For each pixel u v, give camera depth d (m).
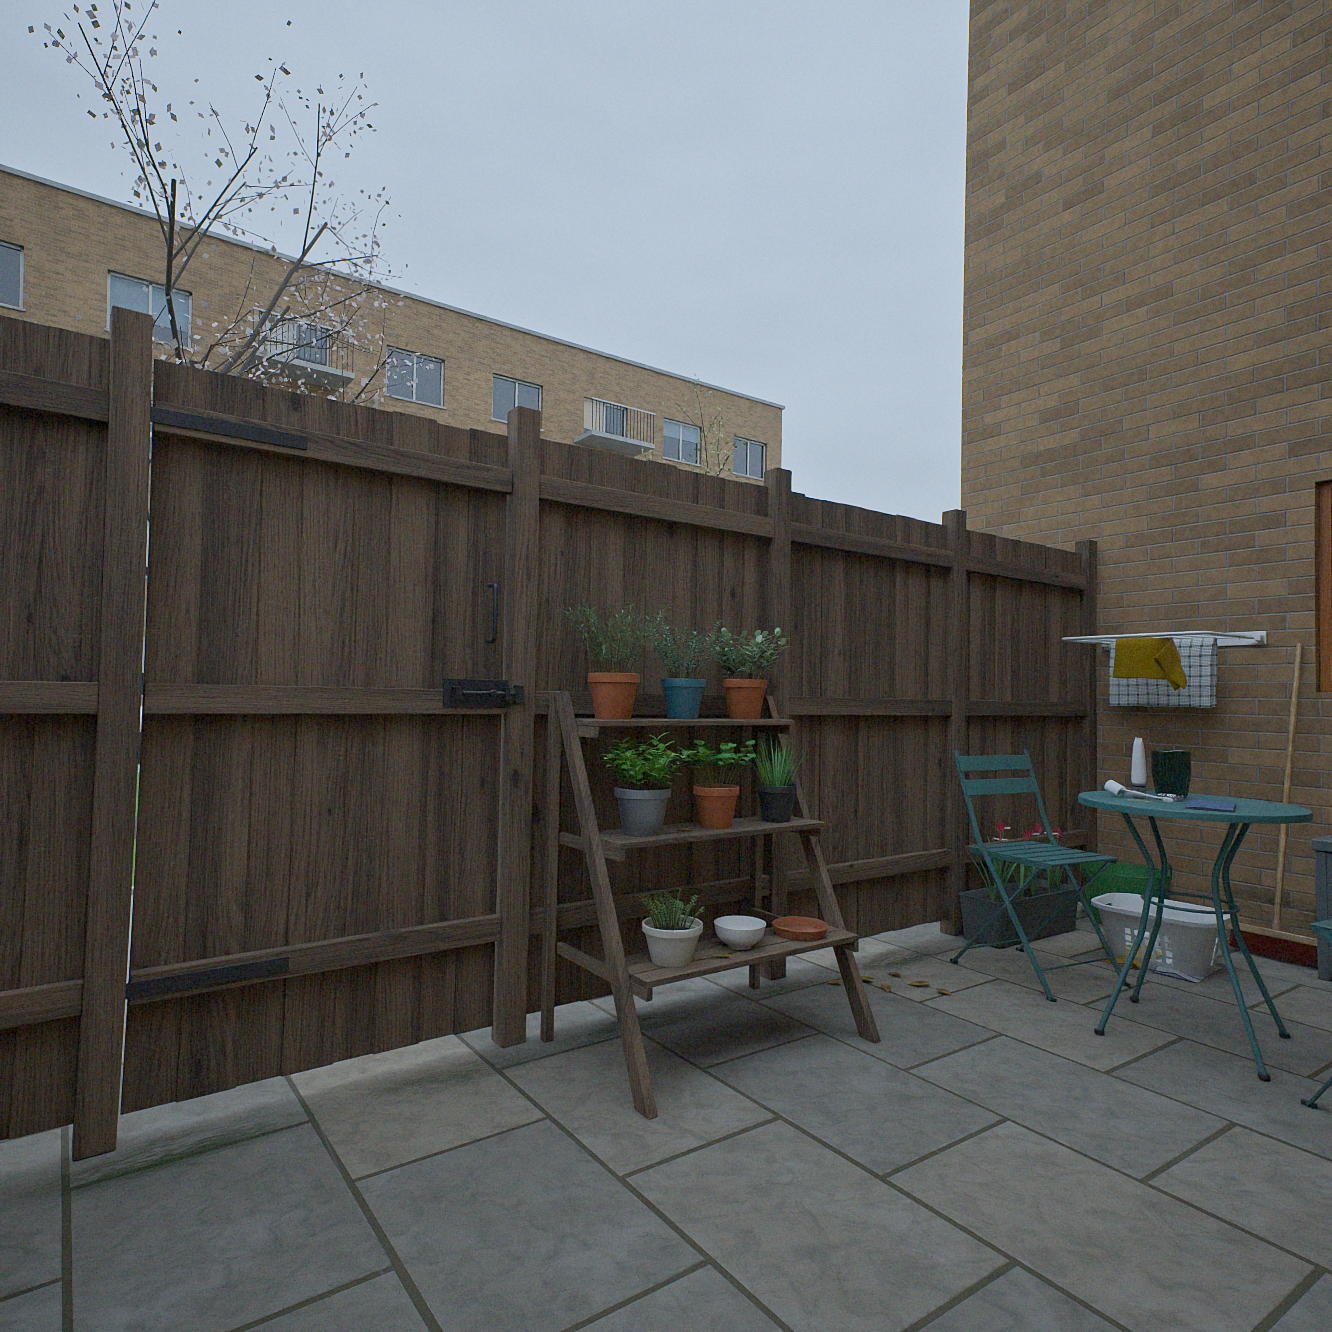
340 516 2.221
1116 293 4.380
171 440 2.010
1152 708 4.156
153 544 1.984
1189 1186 1.820
